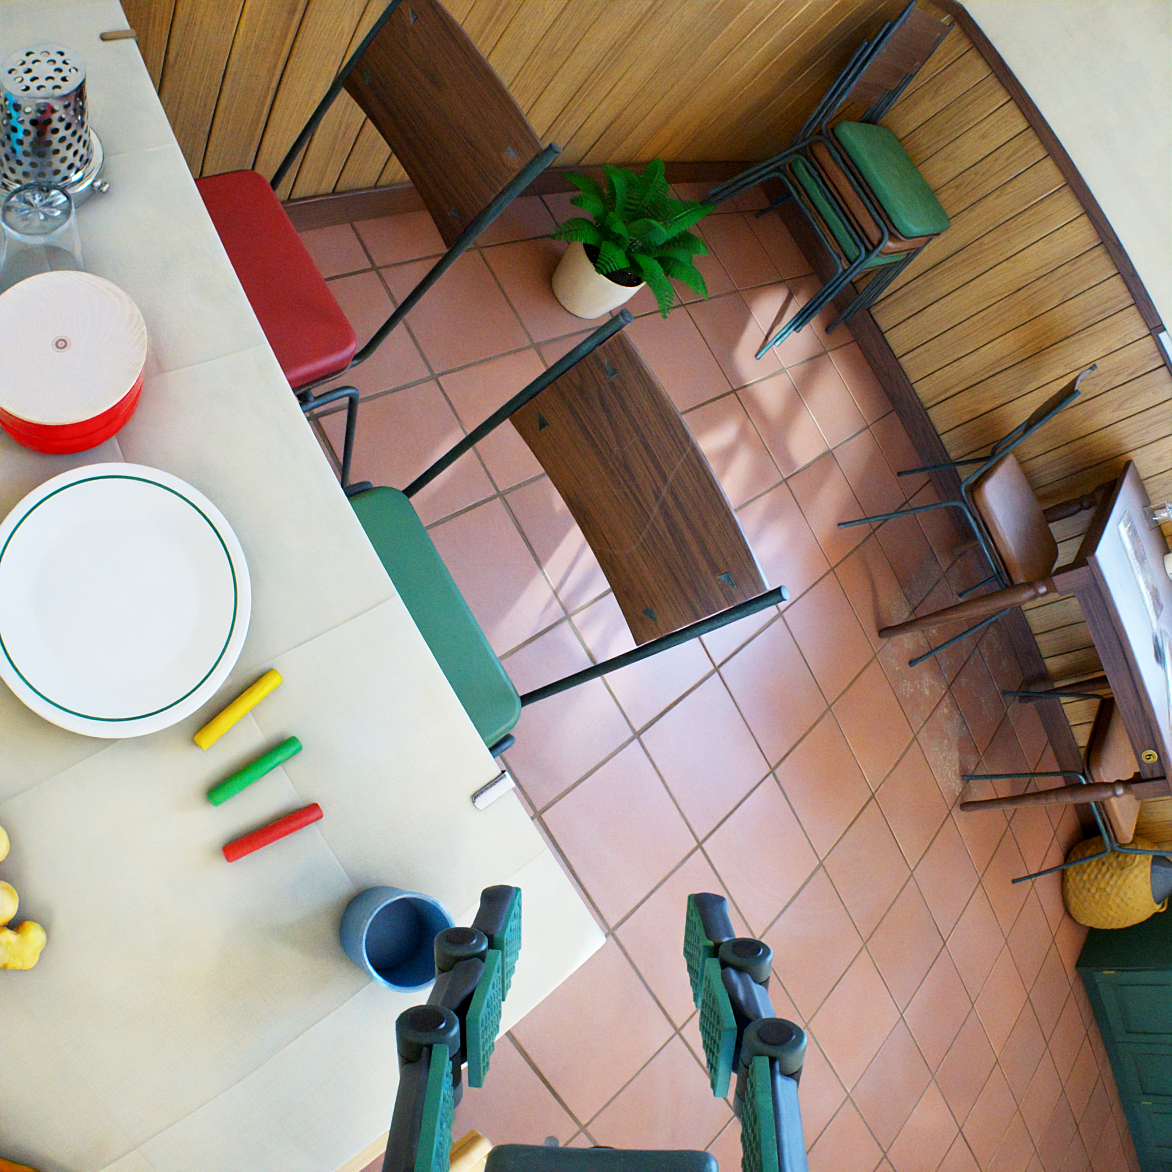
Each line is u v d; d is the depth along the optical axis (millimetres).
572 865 1432
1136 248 1823
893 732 2115
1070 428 2218
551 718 1505
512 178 811
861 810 1946
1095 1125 2312
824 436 2335
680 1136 1359
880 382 2651
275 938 473
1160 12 1439
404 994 509
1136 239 1811
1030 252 2071
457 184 860
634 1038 1381
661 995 1446
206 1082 410
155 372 537
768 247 2516
